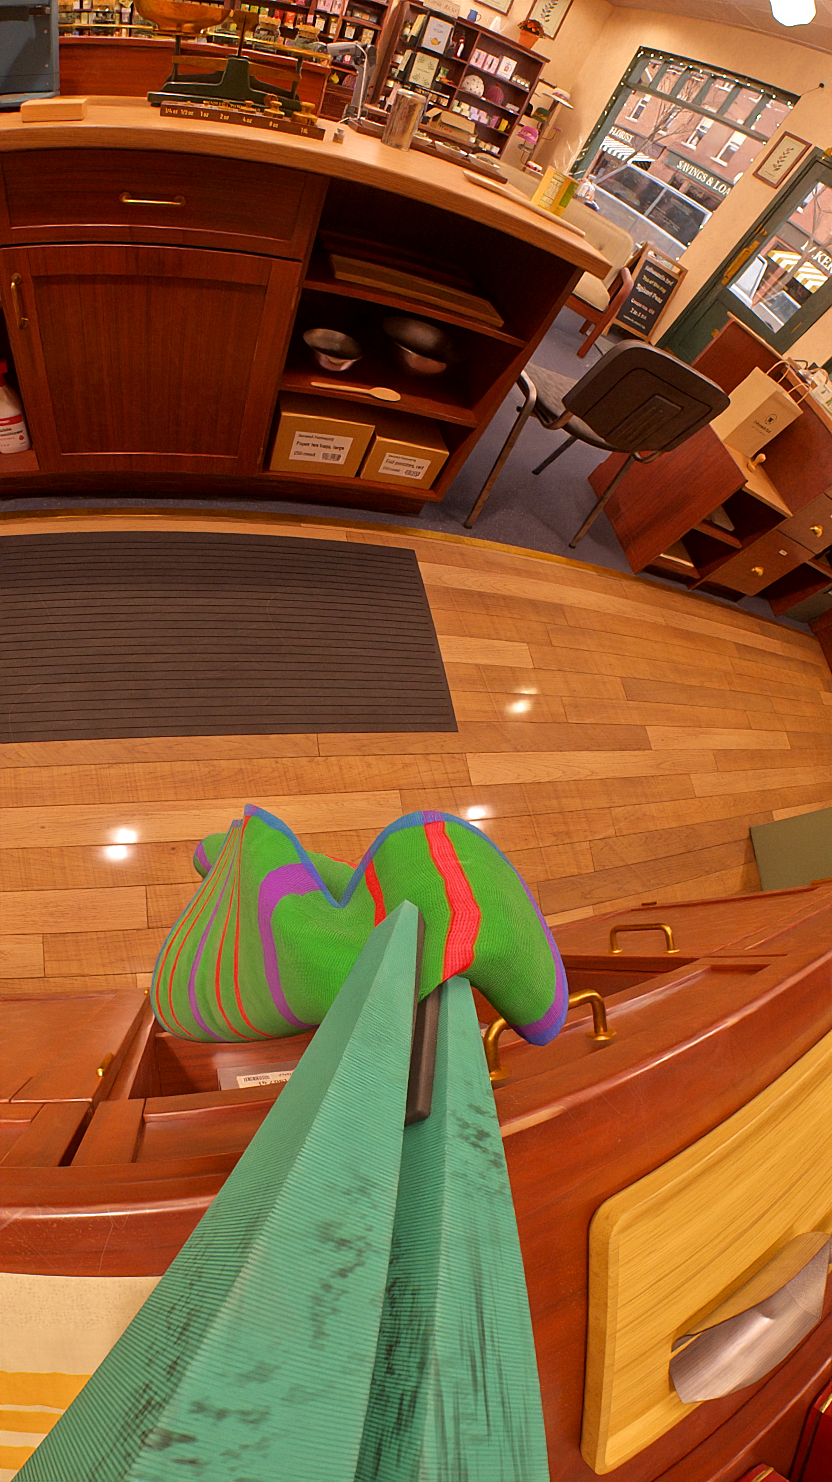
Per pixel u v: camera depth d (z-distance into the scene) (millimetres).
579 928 949
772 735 1698
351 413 1121
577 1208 145
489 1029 273
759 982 217
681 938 575
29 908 924
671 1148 160
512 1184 143
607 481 1748
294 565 1297
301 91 538
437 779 1214
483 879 76
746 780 1552
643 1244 139
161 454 1101
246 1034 142
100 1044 431
